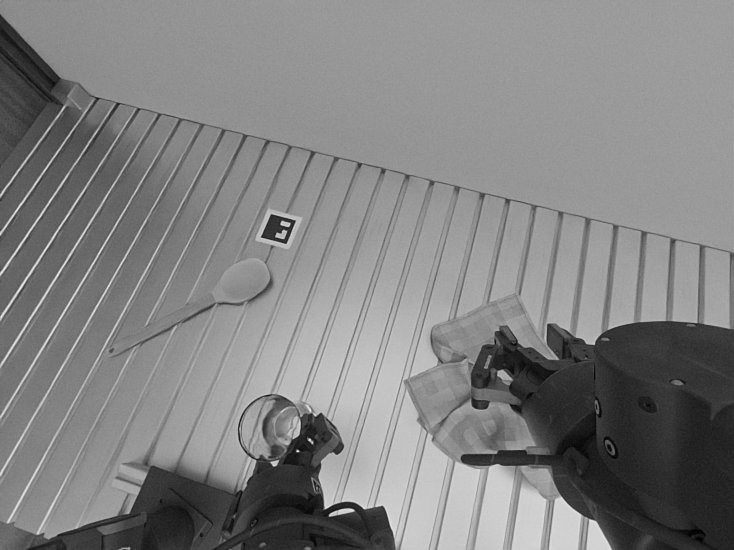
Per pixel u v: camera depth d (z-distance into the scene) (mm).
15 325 656
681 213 624
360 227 706
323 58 552
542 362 276
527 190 681
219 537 514
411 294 660
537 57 460
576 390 217
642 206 635
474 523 555
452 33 463
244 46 575
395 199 723
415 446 580
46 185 748
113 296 670
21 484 574
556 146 573
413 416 594
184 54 628
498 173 663
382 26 481
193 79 676
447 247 688
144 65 681
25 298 671
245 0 506
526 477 510
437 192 727
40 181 758
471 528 553
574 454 194
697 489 129
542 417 227
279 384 626
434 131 617
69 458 584
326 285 669
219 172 751
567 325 637
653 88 454
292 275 676
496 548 535
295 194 745
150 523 444
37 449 590
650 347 154
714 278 659
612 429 153
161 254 695
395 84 556
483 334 625
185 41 602
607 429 156
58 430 598
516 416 537
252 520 313
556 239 702
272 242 698
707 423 121
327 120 669
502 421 546
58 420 603
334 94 609
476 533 542
